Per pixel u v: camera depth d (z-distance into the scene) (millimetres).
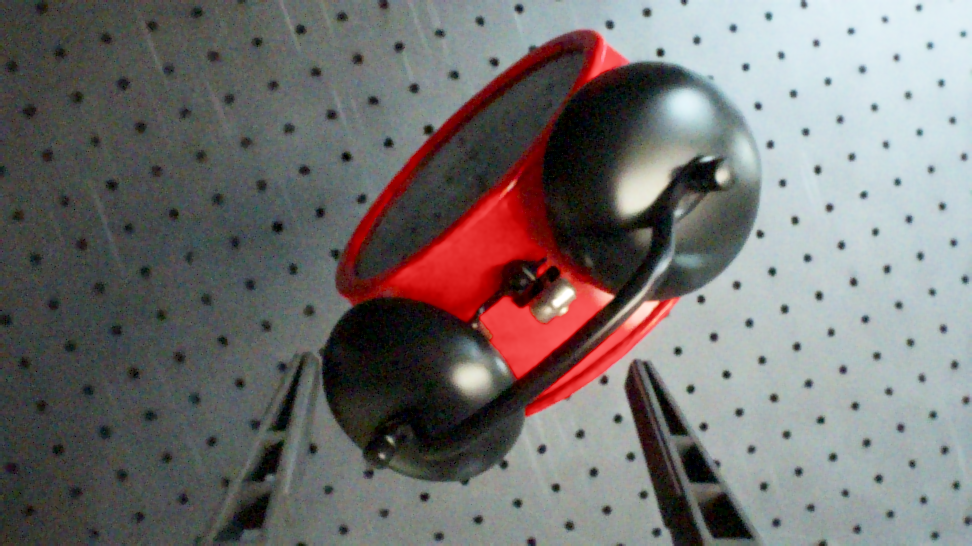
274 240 391
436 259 149
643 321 150
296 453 126
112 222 379
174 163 383
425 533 406
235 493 117
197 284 386
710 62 426
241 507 120
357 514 400
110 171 378
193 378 386
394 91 399
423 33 401
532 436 414
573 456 418
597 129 123
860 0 439
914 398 450
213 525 111
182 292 384
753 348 433
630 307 101
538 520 416
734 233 131
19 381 374
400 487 404
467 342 136
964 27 450
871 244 443
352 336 141
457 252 148
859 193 442
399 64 399
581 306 149
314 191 394
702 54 425
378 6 397
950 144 450
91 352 378
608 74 130
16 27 370
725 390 431
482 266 148
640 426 145
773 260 434
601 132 123
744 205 131
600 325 102
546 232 146
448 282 151
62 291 376
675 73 128
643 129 122
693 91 127
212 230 386
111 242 379
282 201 391
